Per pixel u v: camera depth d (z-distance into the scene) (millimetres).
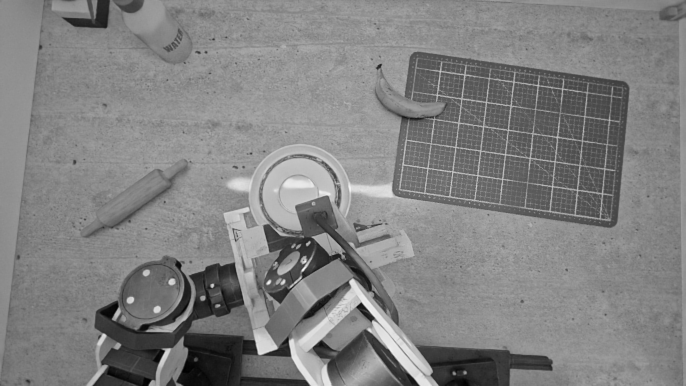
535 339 622
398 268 629
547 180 639
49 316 620
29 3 627
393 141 644
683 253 630
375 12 661
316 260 269
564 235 635
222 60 653
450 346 621
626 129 649
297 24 658
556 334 623
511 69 652
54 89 647
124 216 606
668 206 640
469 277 629
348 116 647
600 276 631
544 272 630
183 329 343
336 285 253
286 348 267
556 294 628
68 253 627
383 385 223
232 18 658
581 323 625
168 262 338
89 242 629
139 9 509
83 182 636
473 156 641
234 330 620
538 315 625
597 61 657
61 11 603
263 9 660
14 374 613
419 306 625
